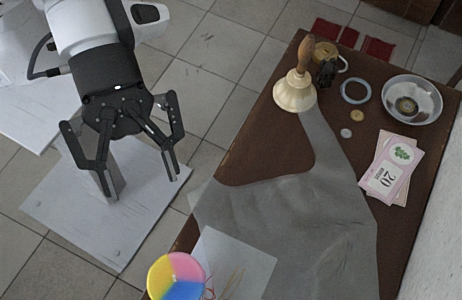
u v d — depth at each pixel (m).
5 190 1.635
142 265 1.522
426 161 0.784
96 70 0.480
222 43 1.967
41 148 0.862
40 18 0.875
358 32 2.002
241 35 1.989
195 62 1.916
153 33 0.539
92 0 0.475
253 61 1.925
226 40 1.975
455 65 1.932
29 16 0.827
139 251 1.543
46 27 0.901
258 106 0.828
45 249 1.540
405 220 0.734
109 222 1.574
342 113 0.825
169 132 1.758
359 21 2.041
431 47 1.974
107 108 0.505
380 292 0.681
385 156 0.784
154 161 1.685
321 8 2.072
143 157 1.692
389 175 0.768
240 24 2.020
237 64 1.916
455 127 0.801
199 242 0.710
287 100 0.816
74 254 1.535
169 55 1.930
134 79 0.498
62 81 0.934
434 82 0.861
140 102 0.515
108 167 1.439
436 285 0.551
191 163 1.699
